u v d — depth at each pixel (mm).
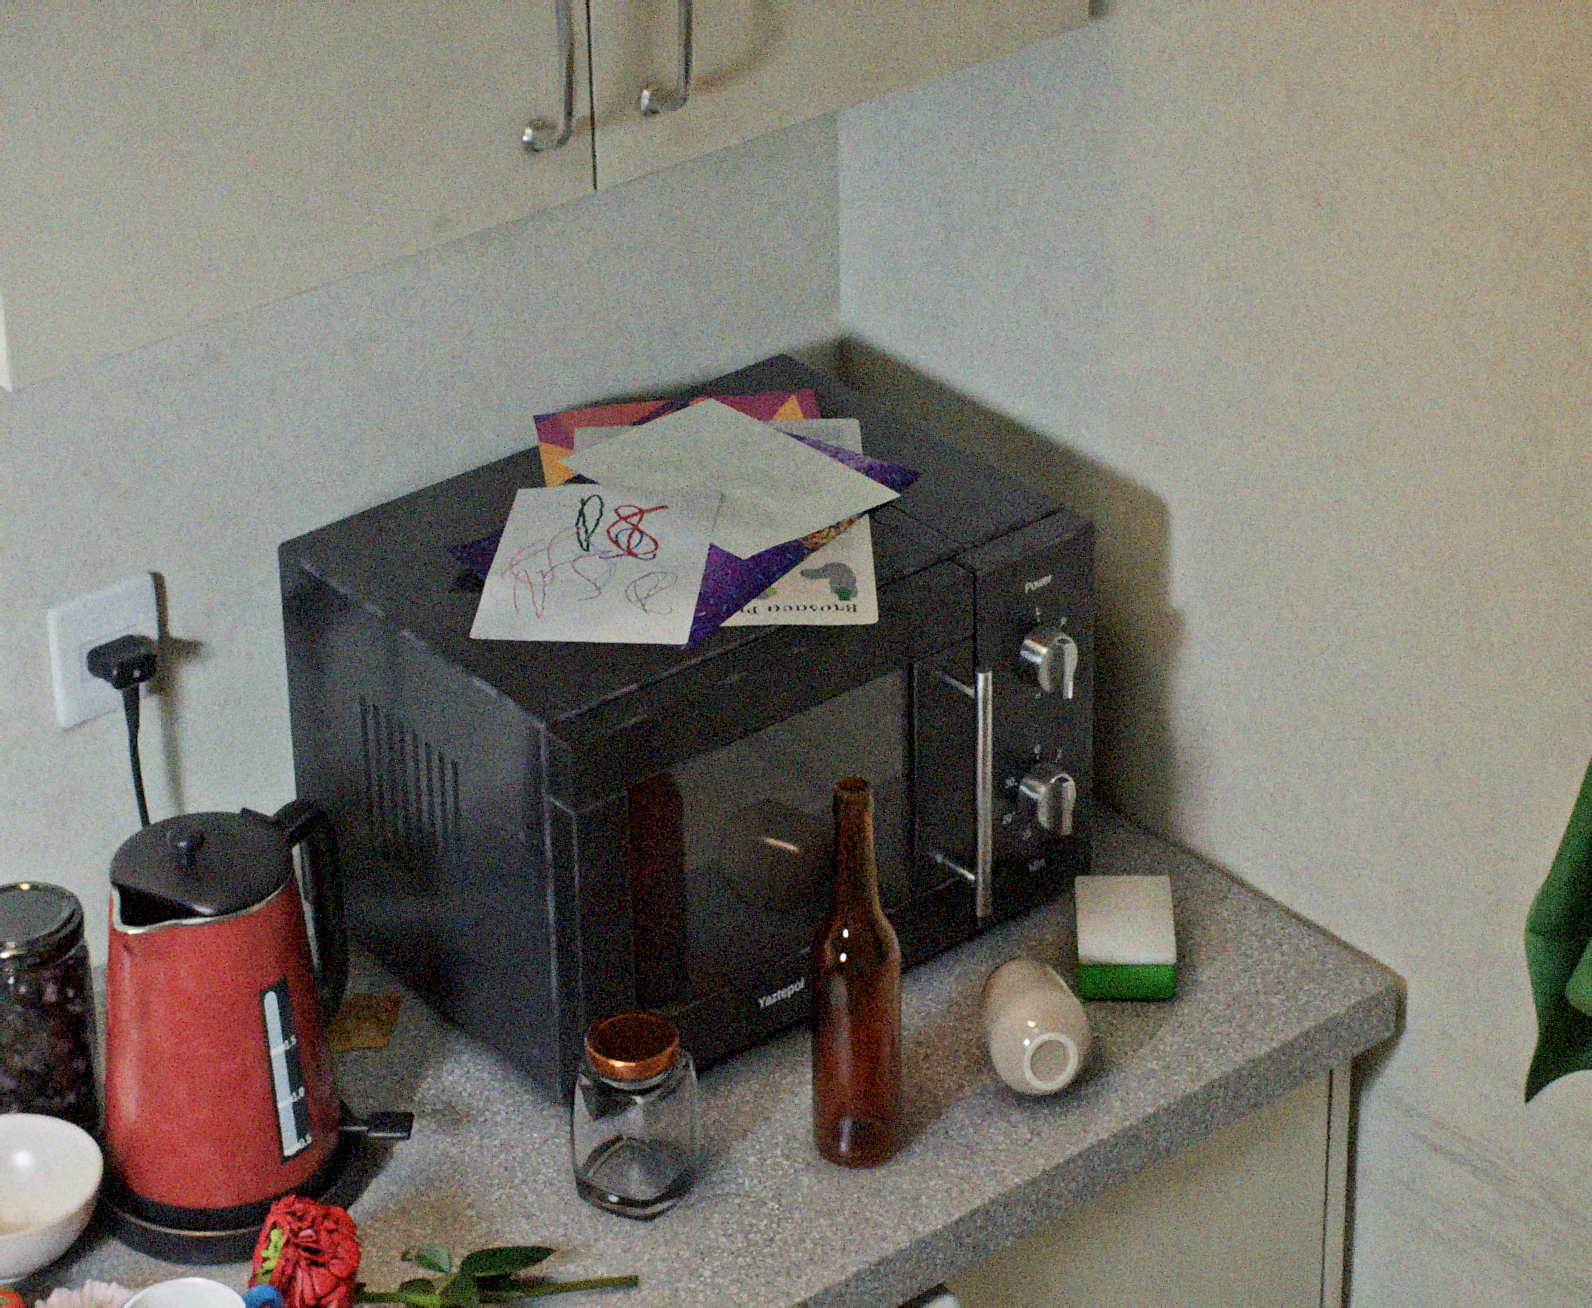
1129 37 2942
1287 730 3005
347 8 2525
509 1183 2780
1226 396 2961
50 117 2418
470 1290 2635
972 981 2972
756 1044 2912
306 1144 2723
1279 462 2935
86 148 2439
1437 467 2808
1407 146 2750
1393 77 2744
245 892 2654
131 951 2656
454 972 2901
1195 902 3053
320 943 2831
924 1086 2863
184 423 2940
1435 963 2944
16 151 2410
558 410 3152
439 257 3037
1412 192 2758
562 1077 2819
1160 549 3065
